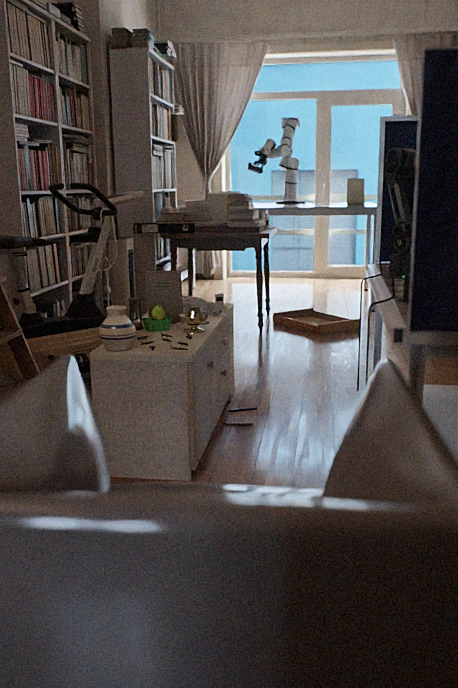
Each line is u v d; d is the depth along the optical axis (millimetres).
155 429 2448
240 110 7303
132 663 735
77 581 722
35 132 3957
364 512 702
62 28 4035
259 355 4308
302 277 7916
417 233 1405
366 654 710
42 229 3778
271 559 701
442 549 686
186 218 4868
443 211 1397
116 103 4800
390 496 818
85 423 1163
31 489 902
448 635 701
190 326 2823
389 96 7311
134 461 2490
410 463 857
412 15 6941
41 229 3767
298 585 702
